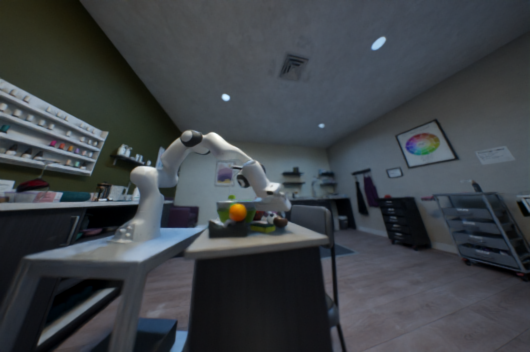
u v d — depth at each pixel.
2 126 0.676
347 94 2.083
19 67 0.737
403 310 0.856
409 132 2.178
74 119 1.022
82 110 1.080
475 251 1.292
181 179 3.092
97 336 0.723
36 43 0.796
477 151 1.512
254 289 0.355
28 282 0.374
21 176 0.767
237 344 0.309
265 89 1.978
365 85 1.908
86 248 0.461
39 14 0.798
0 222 0.470
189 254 0.334
